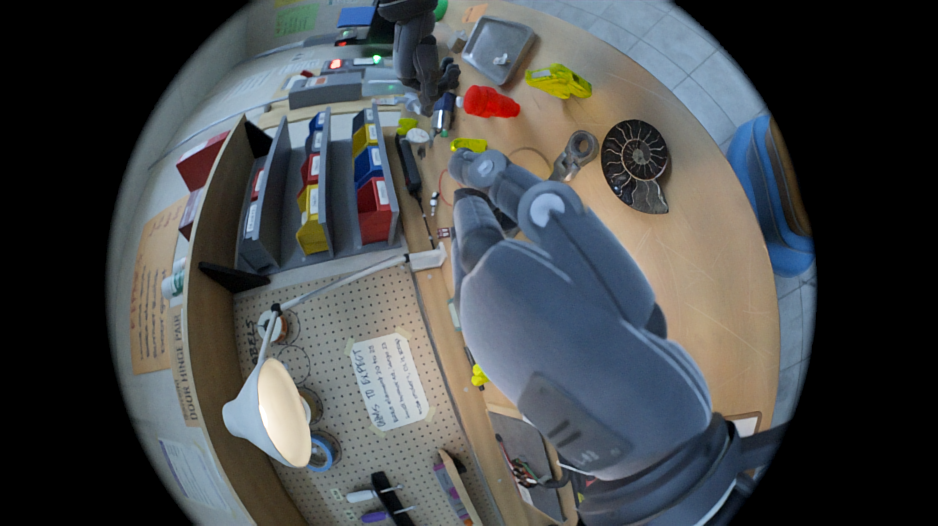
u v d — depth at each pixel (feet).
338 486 1.363
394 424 1.797
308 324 1.801
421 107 0.741
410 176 2.403
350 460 1.523
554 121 0.814
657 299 0.622
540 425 0.222
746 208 0.226
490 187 0.275
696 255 0.451
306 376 1.648
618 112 0.533
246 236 1.272
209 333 1.020
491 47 0.889
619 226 0.716
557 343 0.175
